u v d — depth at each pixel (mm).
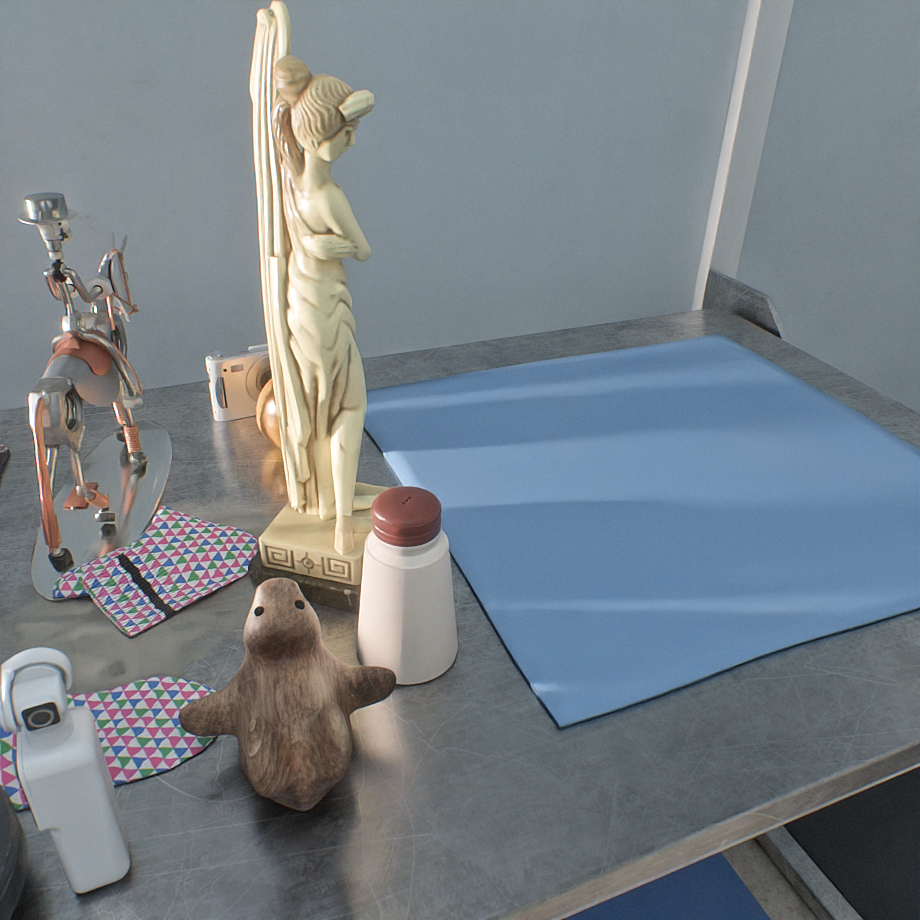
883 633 522
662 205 999
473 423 737
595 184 949
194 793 409
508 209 921
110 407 752
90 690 464
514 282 971
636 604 533
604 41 868
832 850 1294
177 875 372
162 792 409
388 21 776
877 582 559
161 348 845
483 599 533
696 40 909
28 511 610
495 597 535
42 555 562
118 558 536
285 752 364
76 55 693
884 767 446
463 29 806
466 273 940
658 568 566
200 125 757
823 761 436
